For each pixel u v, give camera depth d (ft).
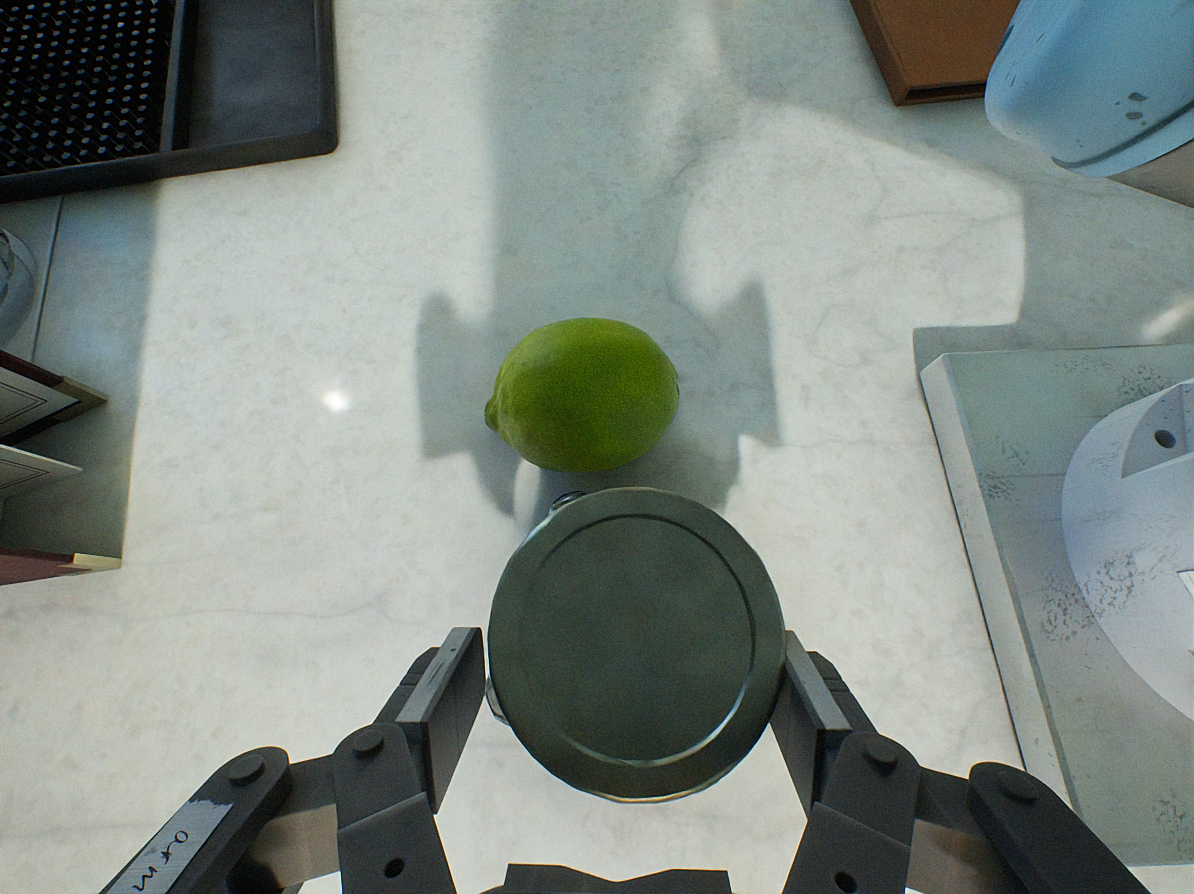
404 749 0.292
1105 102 0.207
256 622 0.610
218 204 0.816
